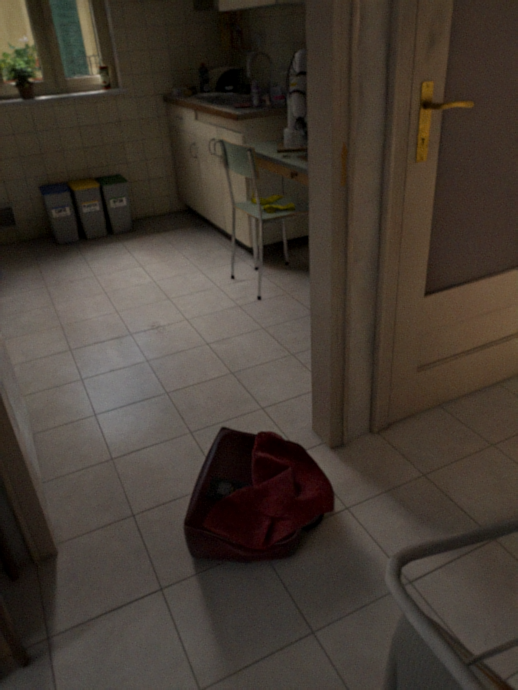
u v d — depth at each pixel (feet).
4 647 4.612
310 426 6.889
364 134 4.932
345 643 4.465
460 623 4.552
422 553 1.230
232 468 5.734
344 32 4.408
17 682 4.353
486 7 4.949
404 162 5.202
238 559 5.033
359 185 5.141
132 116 13.857
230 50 14.196
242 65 13.805
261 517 5.200
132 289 10.932
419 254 5.802
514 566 4.985
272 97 11.169
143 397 7.661
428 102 4.996
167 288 10.870
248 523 5.168
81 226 13.809
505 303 6.769
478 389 7.294
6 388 5.087
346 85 4.612
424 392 6.829
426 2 4.614
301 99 8.181
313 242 5.546
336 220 5.150
